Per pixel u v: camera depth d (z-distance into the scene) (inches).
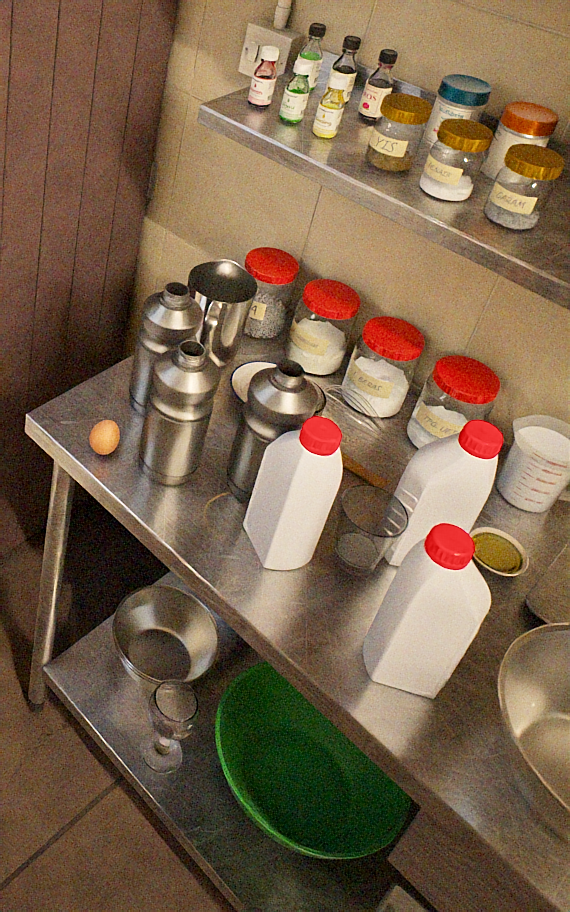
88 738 71.26
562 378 49.42
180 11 62.35
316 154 45.78
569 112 44.66
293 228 60.79
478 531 47.52
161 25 61.36
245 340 60.75
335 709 40.52
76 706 65.40
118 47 59.65
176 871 63.84
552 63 44.53
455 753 38.64
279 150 46.86
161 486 50.07
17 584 82.44
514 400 52.11
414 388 57.32
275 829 59.08
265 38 55.75
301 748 63.49
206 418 47.38
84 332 74.01
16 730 71.55
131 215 70.14
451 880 38.55
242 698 63.66
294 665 41.84
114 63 60.17
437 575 36.81
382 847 54.30
